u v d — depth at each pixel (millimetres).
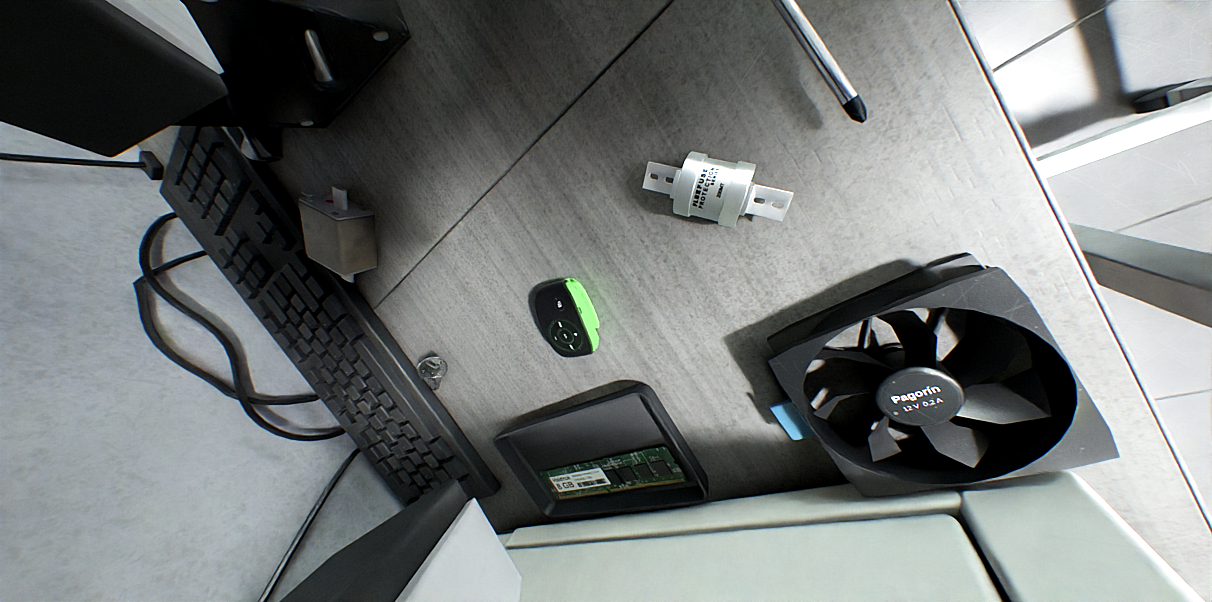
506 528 378
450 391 326
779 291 180
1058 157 619
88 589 262
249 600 314
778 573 174
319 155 279
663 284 204
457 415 336
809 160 155
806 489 205
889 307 143
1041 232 135
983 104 128
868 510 176
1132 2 651
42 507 262
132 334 330
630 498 270
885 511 172
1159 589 107
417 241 271
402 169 250
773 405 191
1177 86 646
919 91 134
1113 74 689
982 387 152
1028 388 144
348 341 333
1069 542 126
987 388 152
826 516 186
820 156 153
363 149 258
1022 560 129
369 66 210
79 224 335
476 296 267
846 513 181
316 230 266
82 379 299
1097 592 113
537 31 180
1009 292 126
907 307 139
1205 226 713
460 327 288
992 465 153
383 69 225
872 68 136
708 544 210
